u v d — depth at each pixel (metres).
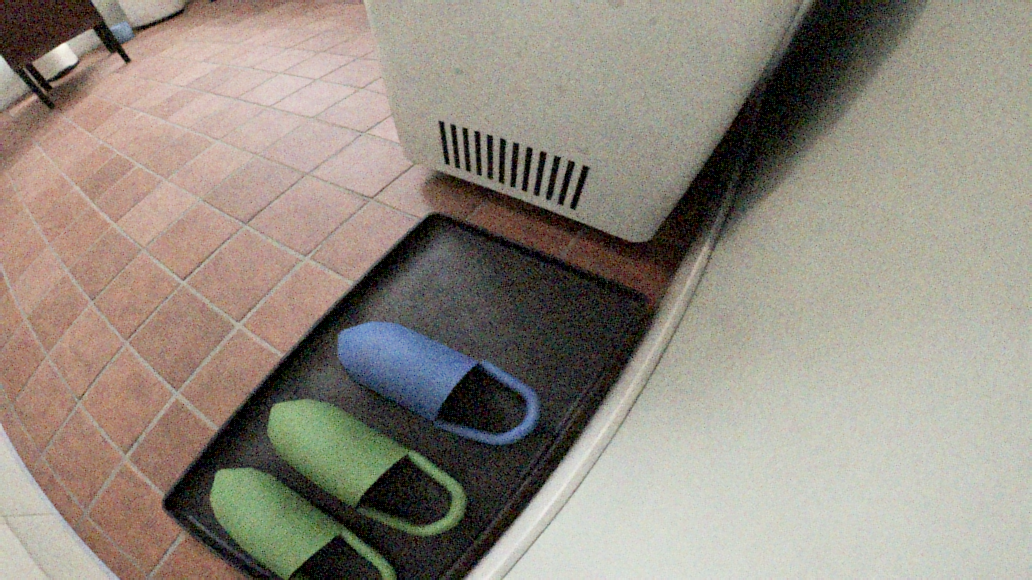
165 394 0.452
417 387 0.379
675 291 0.476
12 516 0.242
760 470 0.124
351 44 0.975
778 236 0.270
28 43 0.706
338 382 0.468
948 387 0.066
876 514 0.061
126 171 0.709
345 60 0.915
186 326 0.509
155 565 0.311
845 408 0.104
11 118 1.024
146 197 0.656
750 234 0.348
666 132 0.344
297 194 0.644
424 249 0.573
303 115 0.775
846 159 0.202
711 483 0.149
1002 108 0.068
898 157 0.139
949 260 0.087
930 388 0.072
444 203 0.627
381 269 0.550
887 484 0.065
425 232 0.589
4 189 0.726
